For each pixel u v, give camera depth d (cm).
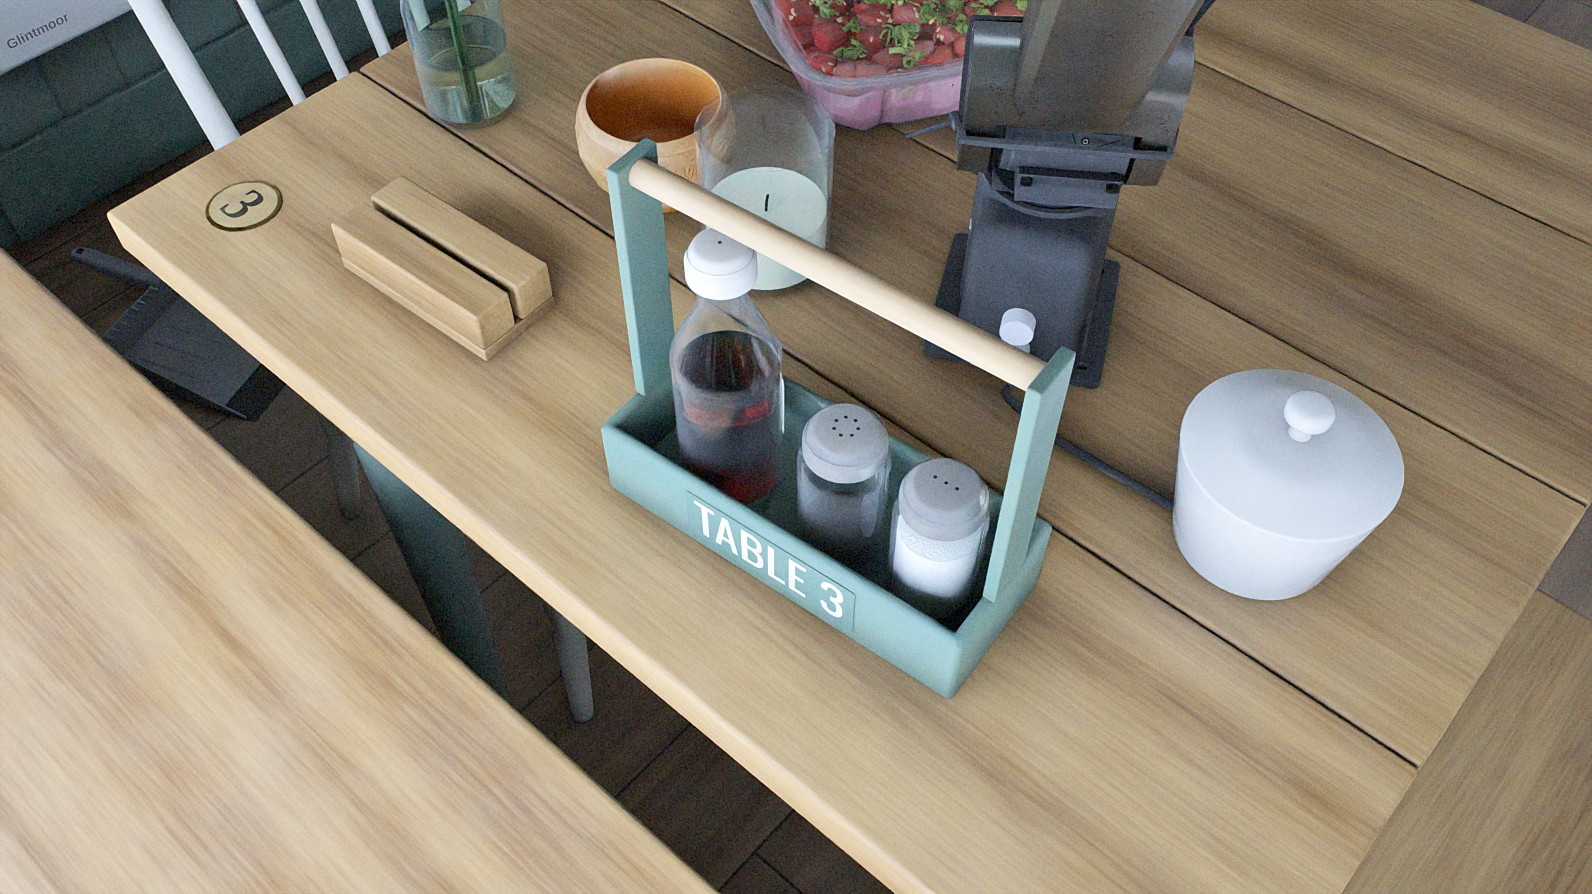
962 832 53.7
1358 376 68.4
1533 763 87.2
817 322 70.6
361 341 69.8
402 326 70.5
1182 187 77.1
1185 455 57.2
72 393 84.4
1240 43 85.5
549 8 87.7
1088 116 56.7
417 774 68.9
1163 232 74.8
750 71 83.7
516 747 69.8
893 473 61.3
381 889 65.2
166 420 83.1
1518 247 74.1
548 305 70.7
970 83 56.9
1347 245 74.2
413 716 70.8
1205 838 53.5
